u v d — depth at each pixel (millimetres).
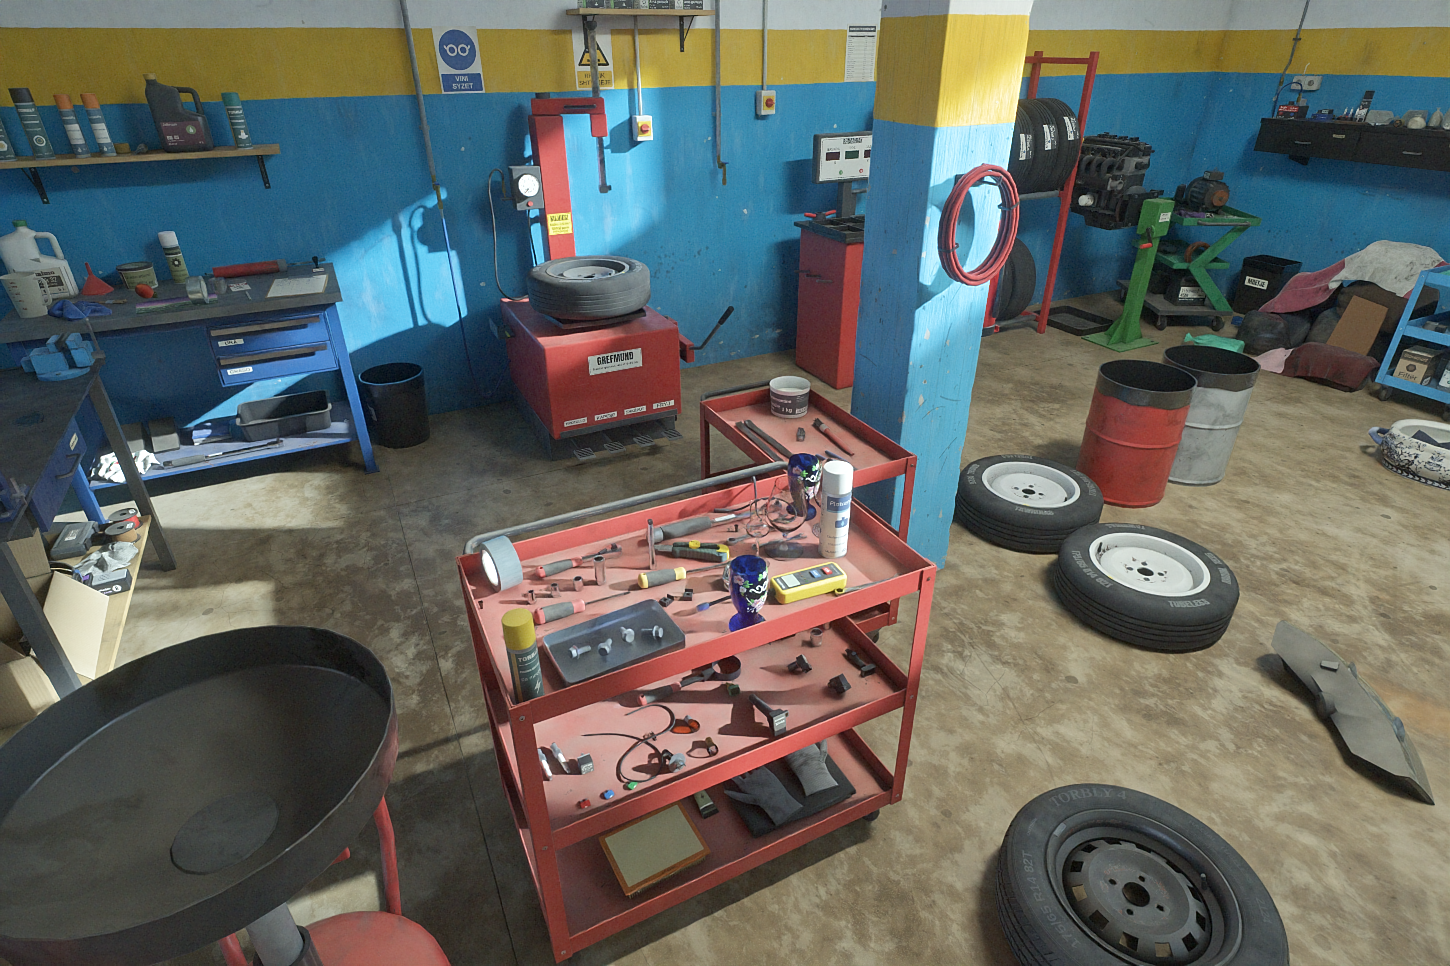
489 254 4163
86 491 3297
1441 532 3299
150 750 908
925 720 2400
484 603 1642
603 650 1483
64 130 3207
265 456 3576
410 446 4041
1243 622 2796
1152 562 2890
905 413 2635
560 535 1791
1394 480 3689
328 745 929
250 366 3374
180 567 3120
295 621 2825
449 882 1944
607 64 4023
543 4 3782
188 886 798
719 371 4950
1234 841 2033
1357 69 5175
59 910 741
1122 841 1885
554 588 1645
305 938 977
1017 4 2160
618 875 1788
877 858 1995
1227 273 6214
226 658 969
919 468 2779
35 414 2318
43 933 710
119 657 2663
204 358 3777
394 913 1219
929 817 2100
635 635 1547
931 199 2308
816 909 1879
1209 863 1795
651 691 1852
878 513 2895
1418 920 1848
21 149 3174
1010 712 2427
